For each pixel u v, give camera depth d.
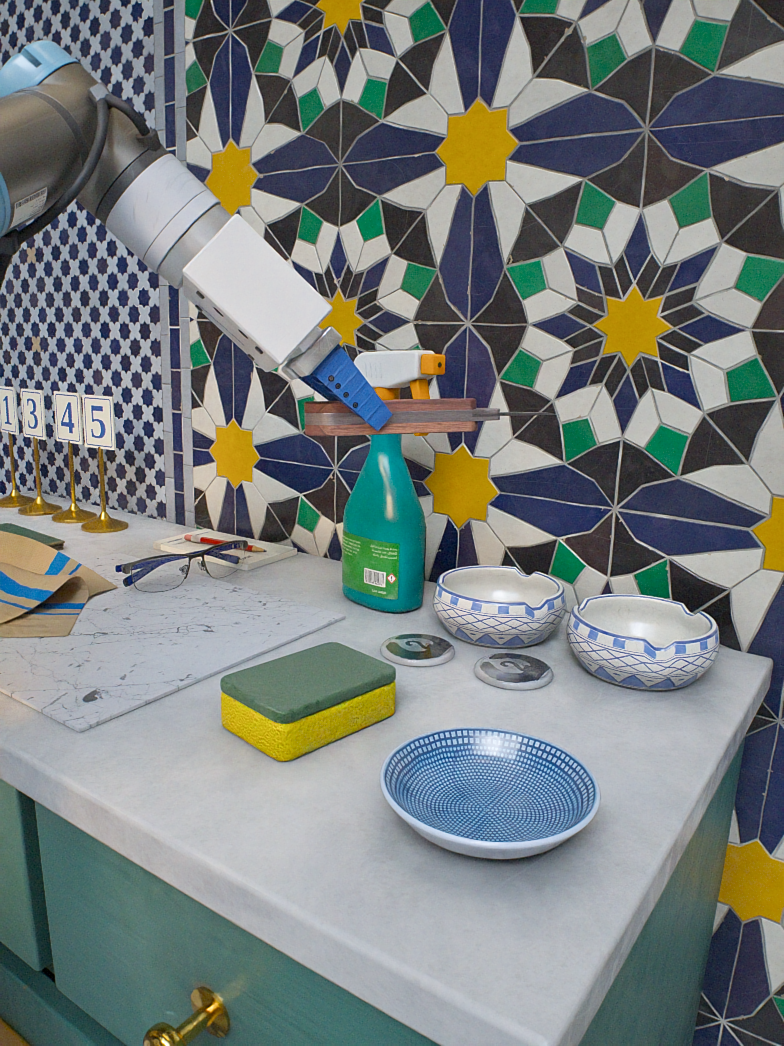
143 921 0.424
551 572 0.706
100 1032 0.500
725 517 0.612
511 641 0.605
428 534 0.775
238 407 0.892
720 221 0.576
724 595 0.622
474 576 0.689
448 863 0.359
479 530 0.741
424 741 0.423
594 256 0.634
